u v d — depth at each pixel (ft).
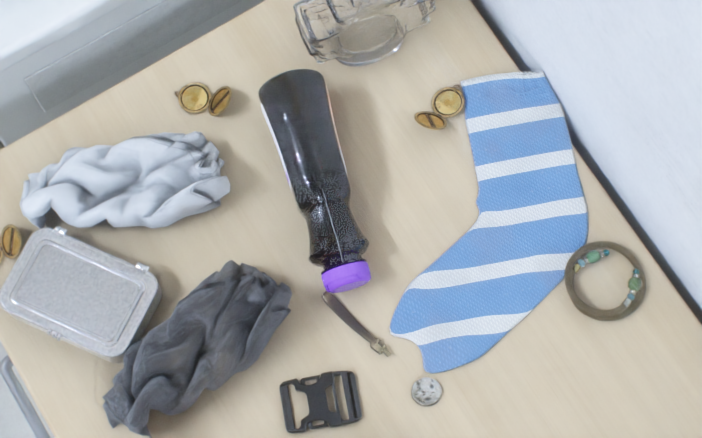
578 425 4.072
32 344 4.172
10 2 4.336
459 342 4.128
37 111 4.726
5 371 4.469
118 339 4.075
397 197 4.275
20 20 4.319
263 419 4.095
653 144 3.858
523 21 4.266
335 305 4.169
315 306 4.186
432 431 4.075
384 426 4.082
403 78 4.383
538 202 4.246
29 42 4.314
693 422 4.068
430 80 4.379
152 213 4.168
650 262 4.202
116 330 4.083
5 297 4.117
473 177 4.288
